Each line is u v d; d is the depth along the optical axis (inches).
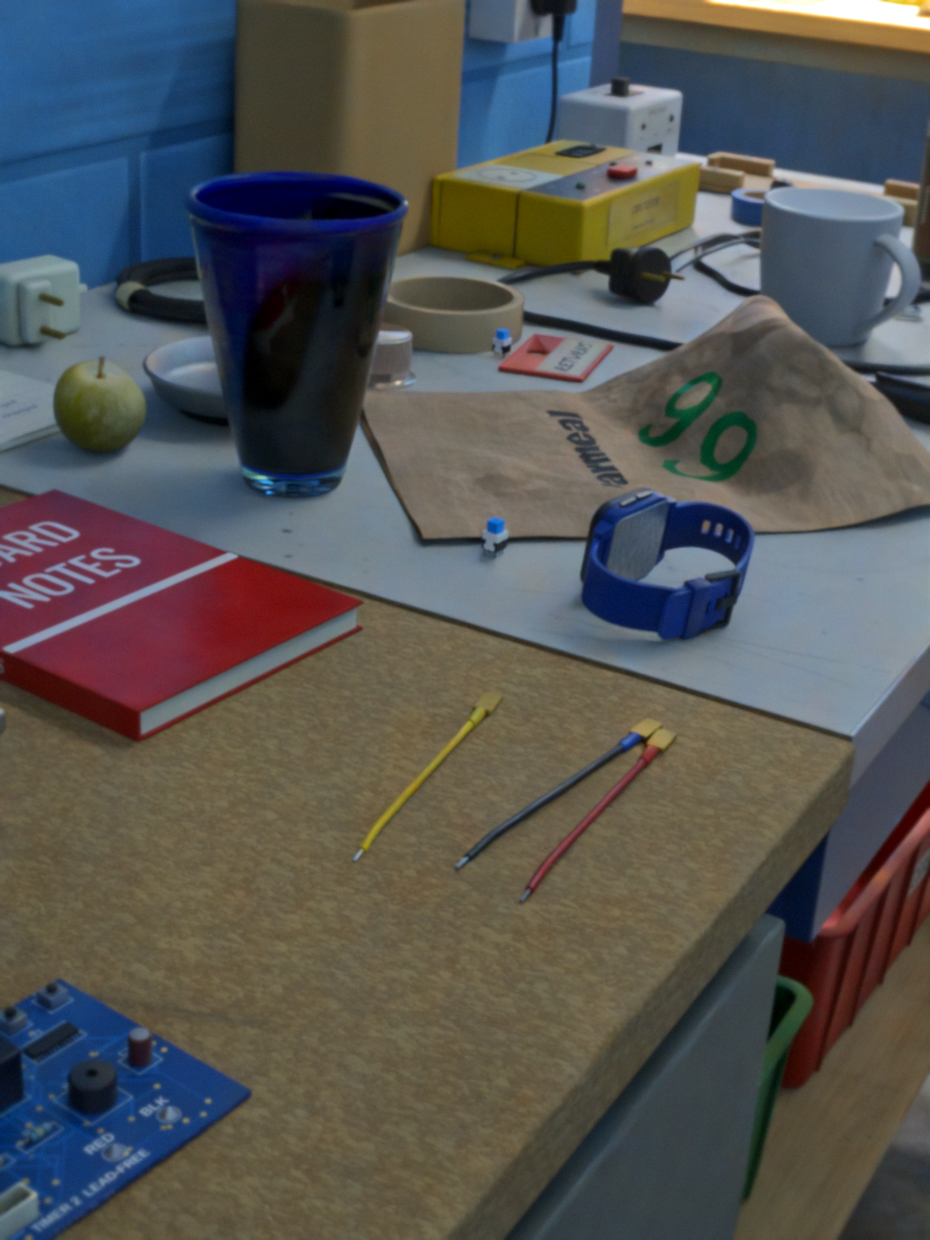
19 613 26.60
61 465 34.52
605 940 20.83
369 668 26.70
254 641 26.19
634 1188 23.04
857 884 66.55
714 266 51.23
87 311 43.88
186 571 28.27
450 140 50.92
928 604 30.86
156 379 36.54
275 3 45.77
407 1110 18.02
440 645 27.52
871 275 43.67
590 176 51.73
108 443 34.69
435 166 50.65
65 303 41.61
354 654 27.08
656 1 111.62
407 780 23.85
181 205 48.08
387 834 22.63
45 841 22.05
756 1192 51.92
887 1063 57.52
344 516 32.98
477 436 37.00
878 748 28.05
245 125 47.38
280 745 24.50
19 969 19.73
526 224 49.63
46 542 28.99
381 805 23.25
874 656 28.91
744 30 111.10
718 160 62.48
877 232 43.17
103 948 20.16
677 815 23.42
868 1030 59.01
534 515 33.02
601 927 21.06
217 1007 19.33
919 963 62.53
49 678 25.05
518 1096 18.30
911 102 133.14
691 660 28.42
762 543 32.91
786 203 45.61
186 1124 17.48
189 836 22.34
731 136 140.93
